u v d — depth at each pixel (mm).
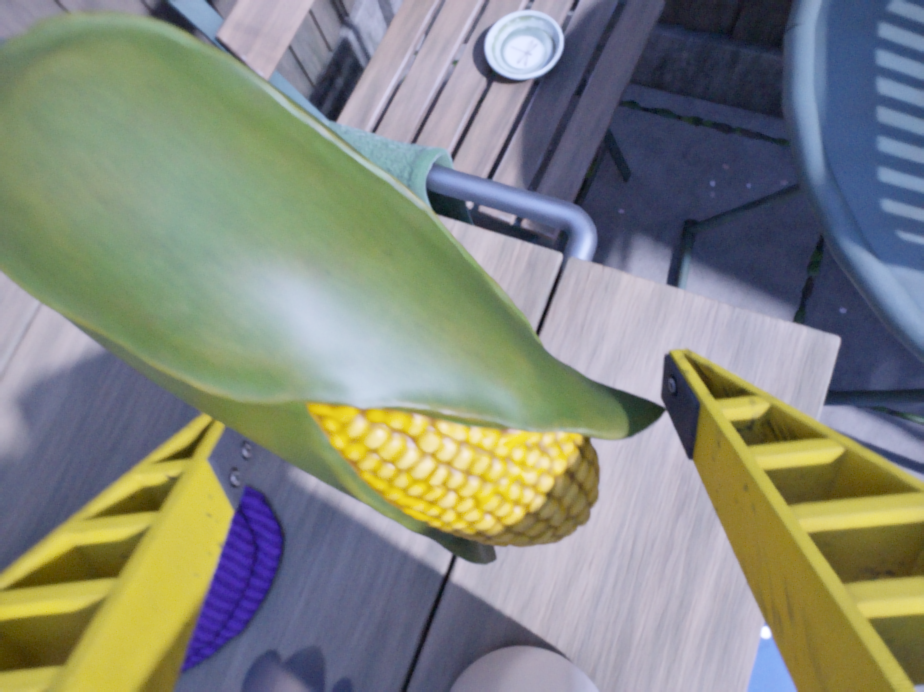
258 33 537
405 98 742
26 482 270
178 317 86
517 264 264
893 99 395
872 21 411
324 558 244
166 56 90
